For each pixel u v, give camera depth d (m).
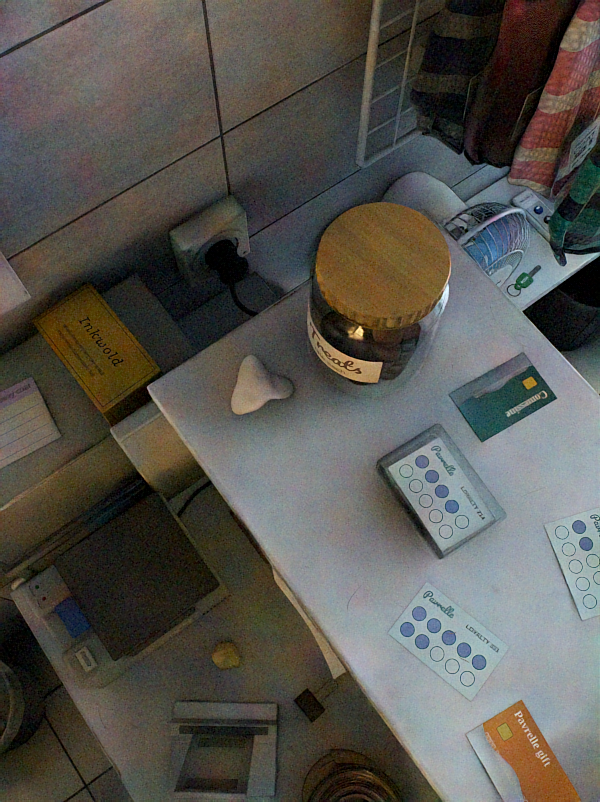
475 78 0.712
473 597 0.631
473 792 0.578
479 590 0.633
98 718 0.859
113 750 0.847
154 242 0.815
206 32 0.621
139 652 0.819
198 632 0.893
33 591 0.806
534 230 1.262
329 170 0.923
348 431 0.682
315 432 0.682
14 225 0.660
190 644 0.888
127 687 0.871
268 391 0.654
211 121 0.715
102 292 0.828
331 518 0.654
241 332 0.717
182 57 0.626
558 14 0.625
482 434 0.680
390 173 1.030
